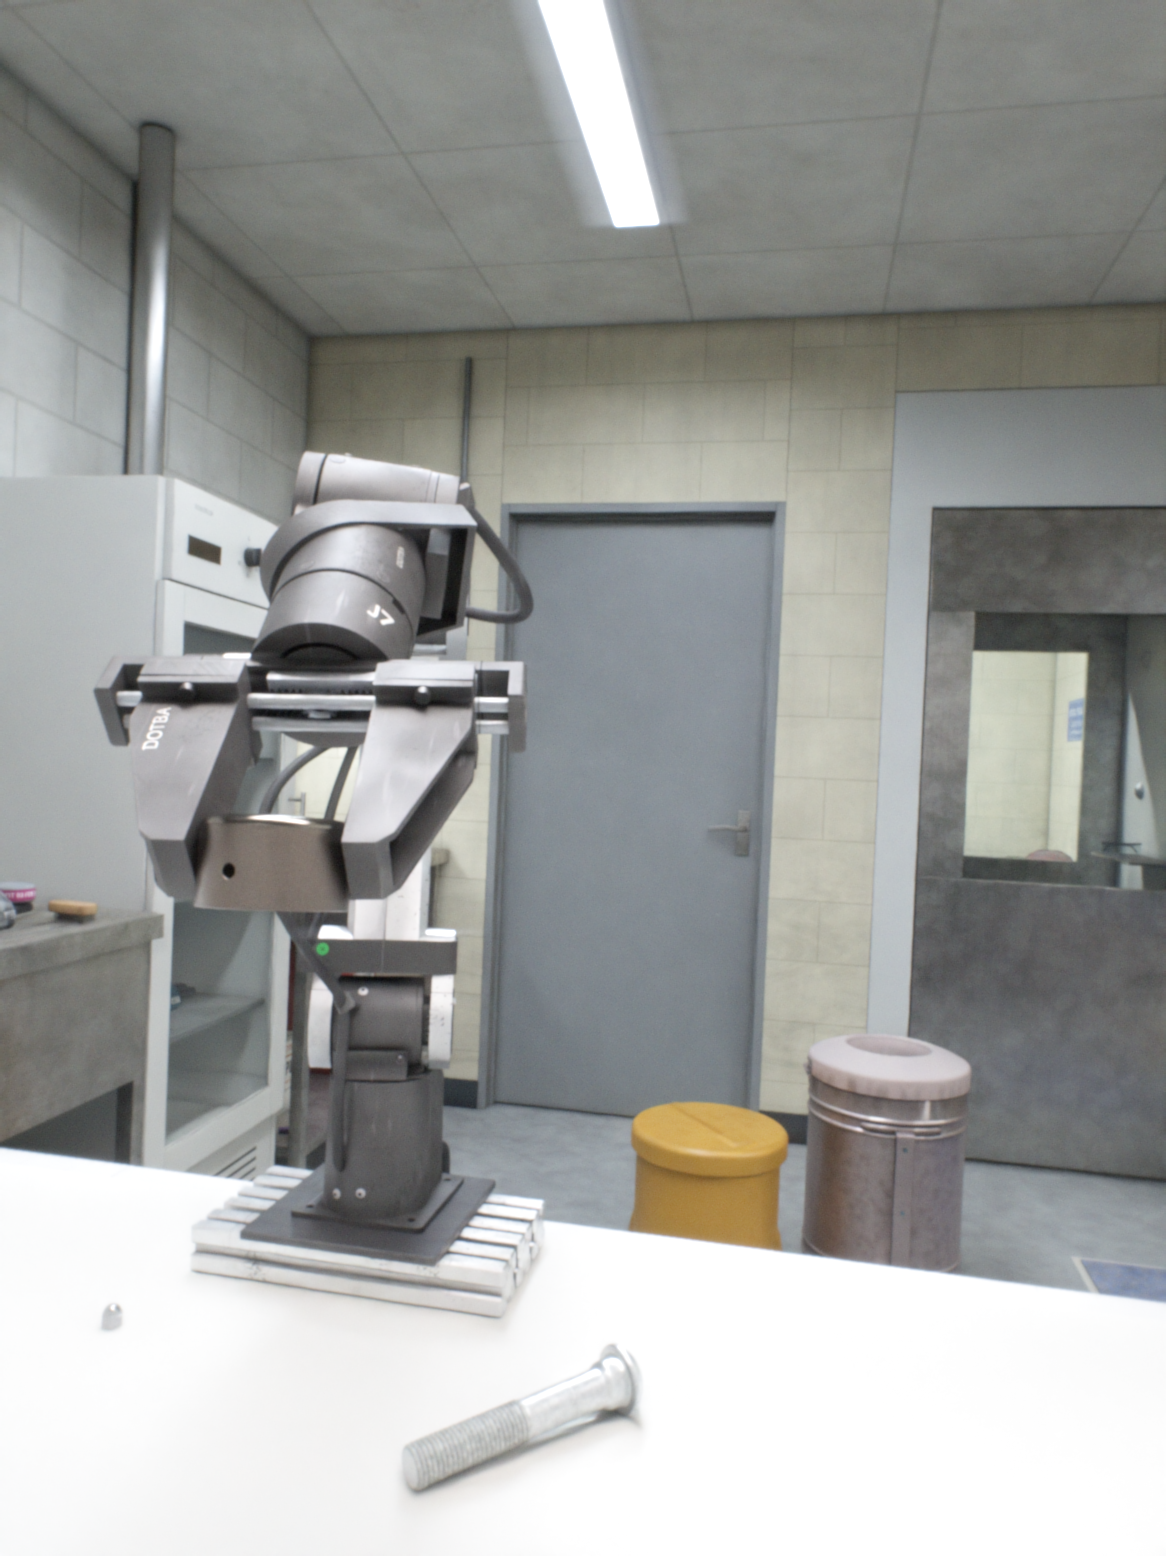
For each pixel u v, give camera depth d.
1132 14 2.082
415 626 0.434
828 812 3.526
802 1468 0.525
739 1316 0.668
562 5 2.036
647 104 2.429
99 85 2.443
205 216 3.028
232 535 2.363
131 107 2.523
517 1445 0.524
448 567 0.492
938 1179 2.419
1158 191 2.698
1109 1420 0.575
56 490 2.168
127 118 2.568
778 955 3.561
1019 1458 0.540
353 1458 0.518
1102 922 3.361
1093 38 2.153
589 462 3.678
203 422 3.228
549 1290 0.691
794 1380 0.600
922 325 3.458
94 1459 0.510
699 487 3.603
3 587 2.194
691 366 3.606
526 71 2.331
